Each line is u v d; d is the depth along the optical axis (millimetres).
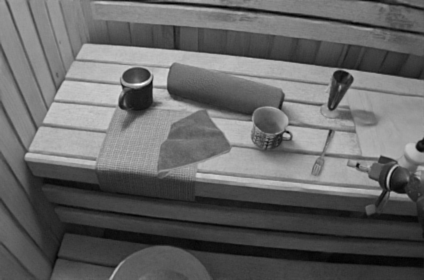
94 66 1231
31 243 1085
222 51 1357
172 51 1299
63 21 1155
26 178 1016
